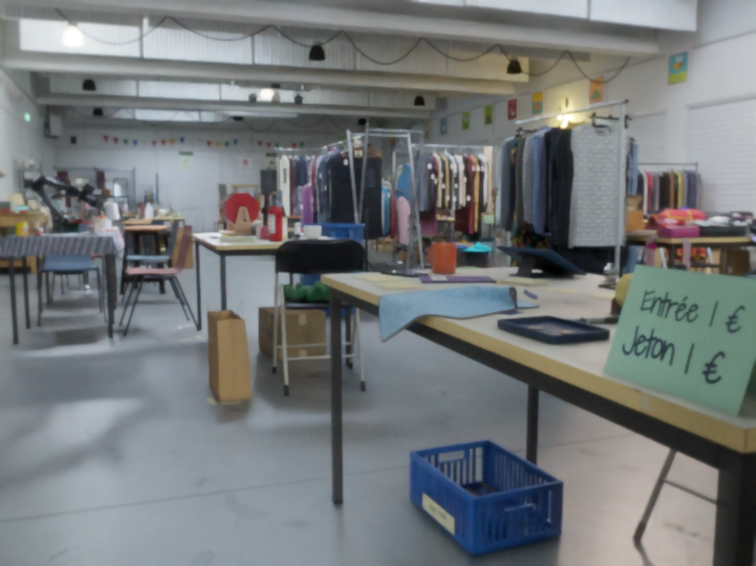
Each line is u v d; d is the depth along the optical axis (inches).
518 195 195.25
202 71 503.16
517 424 118.66
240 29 393.19
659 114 433.39
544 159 186.34
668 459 78.01
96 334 201.86
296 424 119.03
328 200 298.82
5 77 464.23
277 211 158.16
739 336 29.05
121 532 79.56
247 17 345.10
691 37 404.02
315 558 73.78
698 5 397.84
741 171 376.37
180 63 500.79
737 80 374.67
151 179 813.02
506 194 204.33
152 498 88.90
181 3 331.99
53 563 72.50
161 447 107.70
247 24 393.60
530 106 569.51
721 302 30.36
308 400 133.62
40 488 91.87
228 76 509.73
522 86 579.67
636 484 92.89
